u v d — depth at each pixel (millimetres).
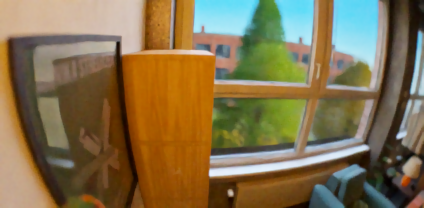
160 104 667
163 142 719
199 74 654
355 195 1356
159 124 691
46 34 189
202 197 851
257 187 1648
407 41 1275
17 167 134
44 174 182
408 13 1158
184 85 659
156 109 671
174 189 809
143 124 682
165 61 621
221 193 1772
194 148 748
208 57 640
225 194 1786
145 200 812
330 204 1332
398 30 1386
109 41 459
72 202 175
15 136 141
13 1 110
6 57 121
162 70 629
